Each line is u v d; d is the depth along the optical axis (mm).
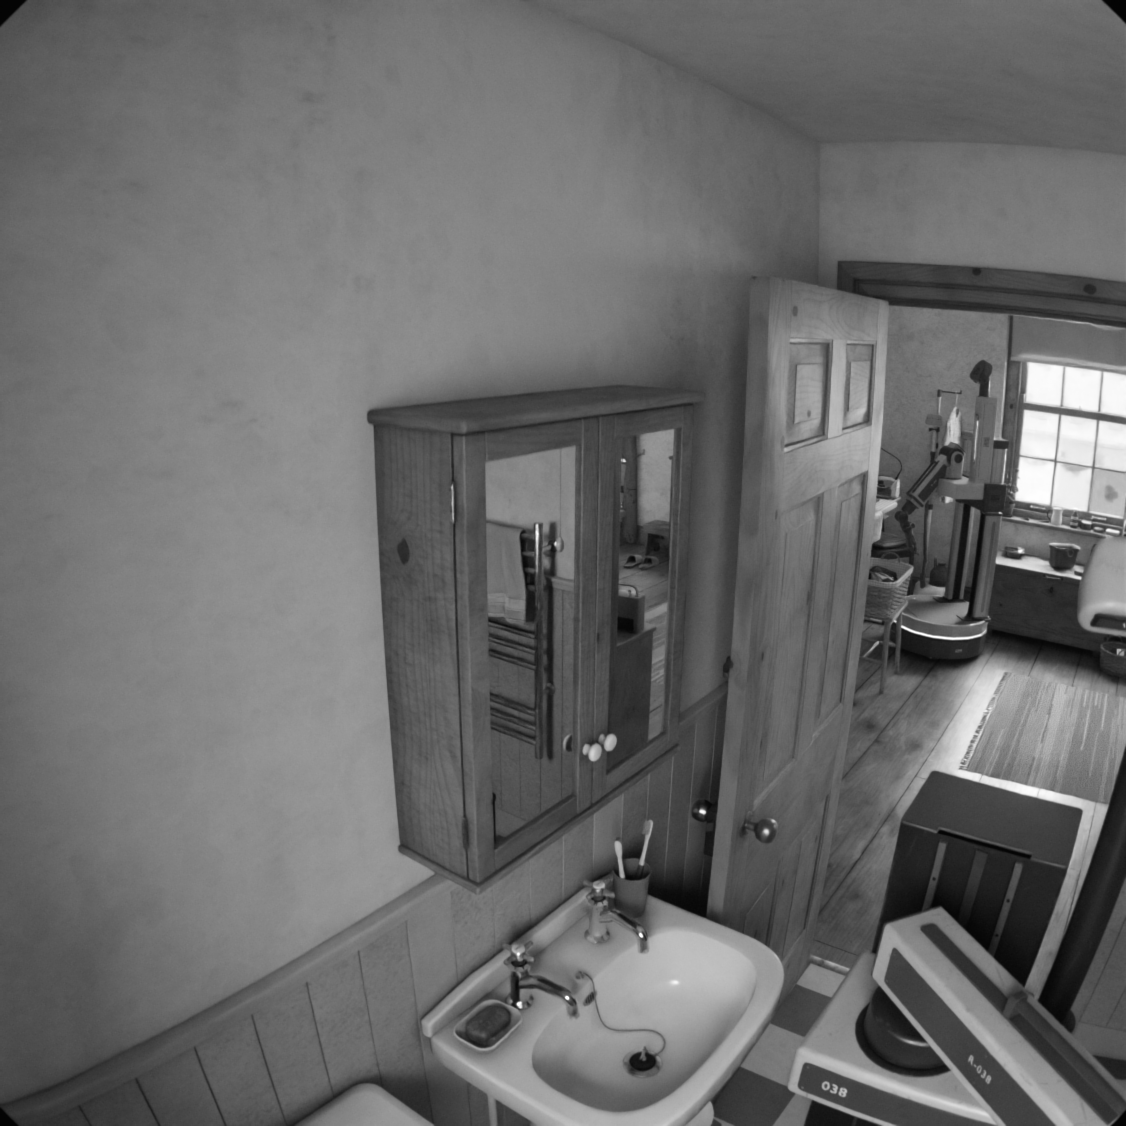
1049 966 2341
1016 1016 761
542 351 1261
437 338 1089
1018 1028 743
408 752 1129
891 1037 890
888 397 5915
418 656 1070
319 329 940
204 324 822
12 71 573
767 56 1294
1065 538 5321
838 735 2168
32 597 722
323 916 1094
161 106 718
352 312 972
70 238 682
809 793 2028
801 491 1582
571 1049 1372
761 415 1372
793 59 1296
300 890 1055
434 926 1268
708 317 1639
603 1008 1449
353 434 1010
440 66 991
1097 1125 566
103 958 821
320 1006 1092
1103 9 724
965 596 5843
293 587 978
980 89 1296
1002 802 1088
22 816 733
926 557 5531
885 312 1935
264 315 878
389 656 1107
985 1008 786
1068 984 868
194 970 928
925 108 1498
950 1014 810
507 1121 1558
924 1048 866
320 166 890
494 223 1129
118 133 690
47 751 752
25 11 547
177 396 814
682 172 1479
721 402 1738
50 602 738
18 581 708
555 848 1505
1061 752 3744
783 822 1880
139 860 854
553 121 1181
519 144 1136
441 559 1005
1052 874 942
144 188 730
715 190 1583
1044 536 5414
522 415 994
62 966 777
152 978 878
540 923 1487
